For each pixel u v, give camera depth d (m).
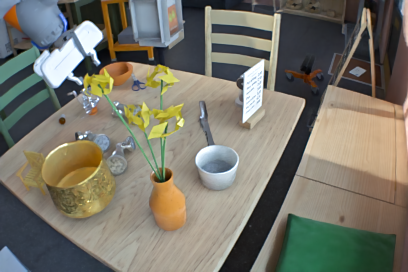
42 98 1.299
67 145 0.600
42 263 1.218
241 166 0.683
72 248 1.304
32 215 1.457
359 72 2.604
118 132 0.804
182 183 0.650
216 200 0.609
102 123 0.841
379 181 0.976
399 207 0.869
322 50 3.029
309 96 2.283
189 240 0.536
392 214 0.851
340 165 1.059
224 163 0.666
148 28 1.689
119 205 0.606
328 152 1.120
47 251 1.278
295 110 0.848
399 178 0.974
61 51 0.668
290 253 0.728
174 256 0.509
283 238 0.839
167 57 2.965
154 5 1.579
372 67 1.459
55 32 0.625
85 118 0.867
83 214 0.542
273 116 0.829
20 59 1.140
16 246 1.281
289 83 2.452
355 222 0.852
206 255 0.509
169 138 0.773
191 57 2.931
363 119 1.279
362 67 2.701
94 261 1.253
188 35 3.457
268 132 0.774
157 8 1.586
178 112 0.395
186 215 0.562
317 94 2.269
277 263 0.736
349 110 1.340
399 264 0.698
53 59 0.656
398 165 1.028
